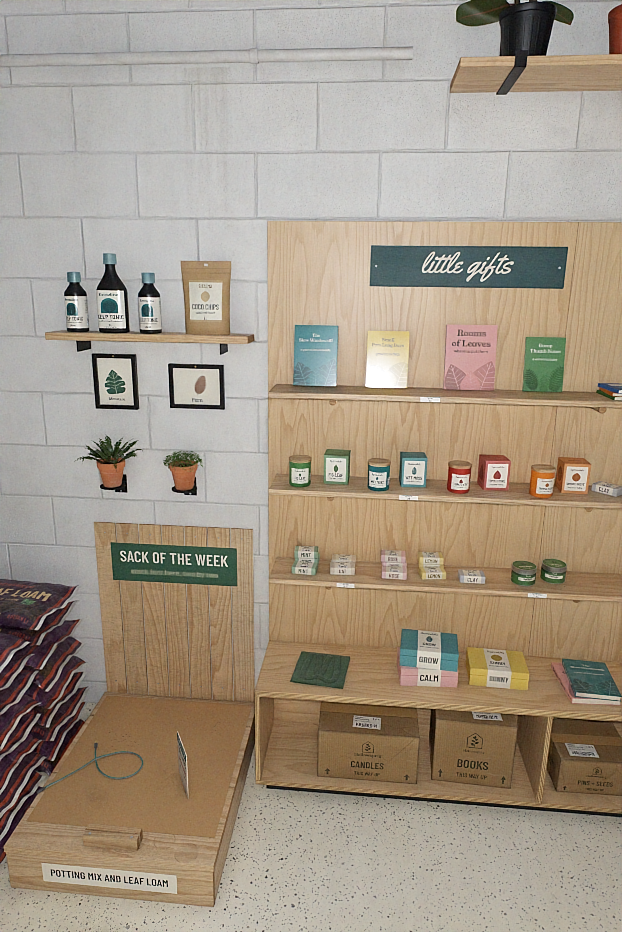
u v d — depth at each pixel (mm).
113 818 2039
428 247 2080
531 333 2126
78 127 2109
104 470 2288
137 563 2499
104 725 2469
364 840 2163
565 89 1927
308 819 2245
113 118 2091
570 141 1986
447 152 2026
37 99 2098
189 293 2131
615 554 2298
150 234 2177
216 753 2329
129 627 2579
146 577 2512
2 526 2522
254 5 1969
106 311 2162
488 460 2146
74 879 1943
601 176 2003
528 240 2052
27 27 2044
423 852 2120
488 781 2280
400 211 2084
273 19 1974
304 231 2108
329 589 2254
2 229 2219
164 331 2260
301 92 2020
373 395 2035
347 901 1947
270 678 2275
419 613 2431
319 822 2233
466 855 2110
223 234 2155
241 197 2119
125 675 2641
